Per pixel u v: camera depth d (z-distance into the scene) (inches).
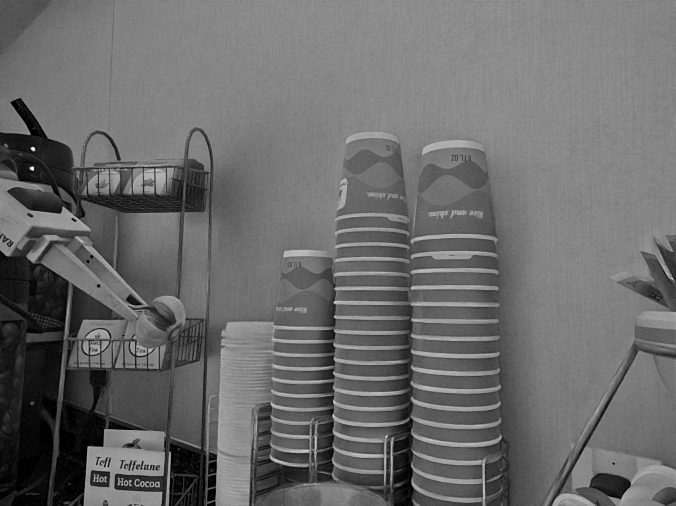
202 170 31.89
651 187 17.51
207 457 26.50
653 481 11.00
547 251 19.69
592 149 18.87
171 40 40.80
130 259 42.93
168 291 38.44
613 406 17.81
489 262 18.11
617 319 17.91
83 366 27.81
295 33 30.65
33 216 20.34
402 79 24.99
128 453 29.01
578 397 18.59
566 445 18.75
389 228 20.60
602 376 18.11
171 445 35.15
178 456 34.46
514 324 20.36
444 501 17.22
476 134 22.08
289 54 30.89
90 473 29.56
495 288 18.20
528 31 20.85
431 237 18.11
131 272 42.65
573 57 19.57
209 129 36.23
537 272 19.89
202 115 36.98
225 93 35.20
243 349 25.40
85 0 53.62
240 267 32.69
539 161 20.15
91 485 29.45
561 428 18.91
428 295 18.11
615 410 17.76
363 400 19.97
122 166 28.28
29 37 65.53
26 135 37.77
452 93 23.04
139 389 40.31
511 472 20.04
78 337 28.77
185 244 37.31
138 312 21.47
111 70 48.12
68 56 55.87
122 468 28.90
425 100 23.99
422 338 18.13
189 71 38.62
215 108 35.90
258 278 31.39
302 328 22.72
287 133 30.51
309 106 29.37
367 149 21.09
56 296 38.61
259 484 24.79
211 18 37.05
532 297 19.95
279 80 31.36
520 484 19.77
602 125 18.70
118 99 46.67
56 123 56.99
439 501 17.30
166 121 40.46
